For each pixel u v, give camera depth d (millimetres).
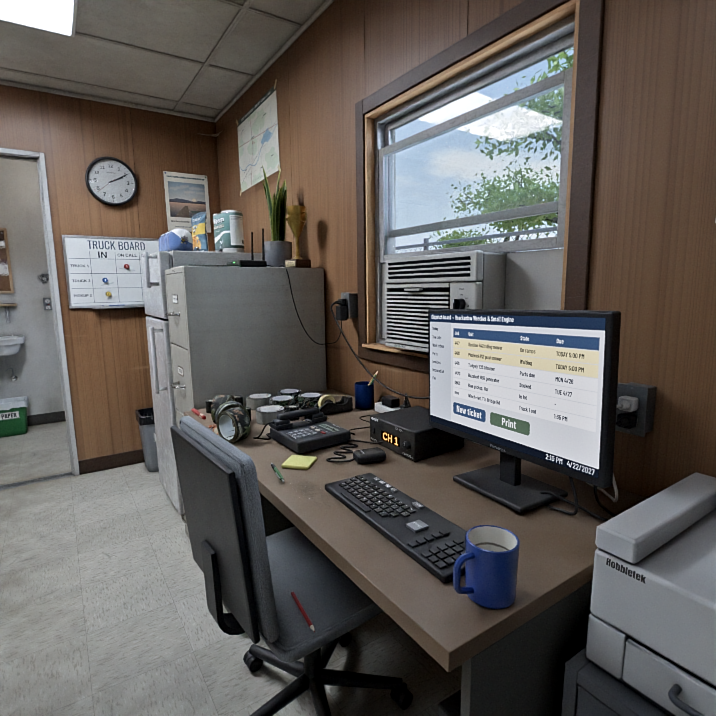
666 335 985
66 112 2798
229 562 988
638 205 1006
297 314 2069
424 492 1094
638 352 1037
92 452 3110
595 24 1031
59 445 3676
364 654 1541
